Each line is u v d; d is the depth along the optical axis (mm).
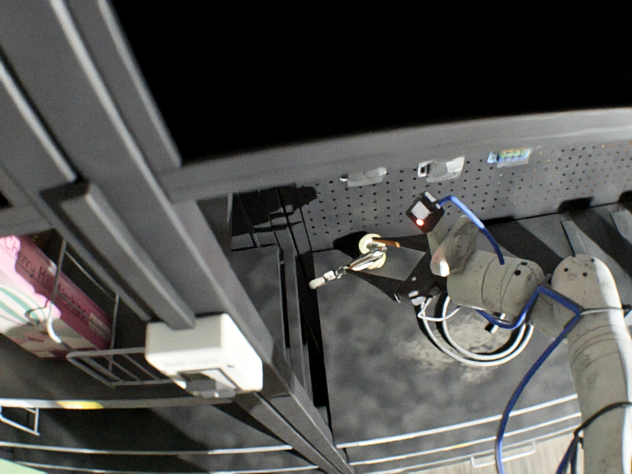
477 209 941
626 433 281
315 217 907
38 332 419
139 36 135
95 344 456
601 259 890
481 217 966
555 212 981
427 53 154
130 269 215
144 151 172
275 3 133
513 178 868
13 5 108
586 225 942
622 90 171
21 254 352
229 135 177
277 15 137
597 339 375
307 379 1132
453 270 548
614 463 262
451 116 180
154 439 748
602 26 144
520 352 812
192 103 162
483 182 870
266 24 139
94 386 463
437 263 538
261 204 858
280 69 155
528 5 138
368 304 912
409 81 164
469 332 850
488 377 796
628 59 156
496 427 1025
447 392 792
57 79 135
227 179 192
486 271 541
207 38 140
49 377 472
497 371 799
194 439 744
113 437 754
